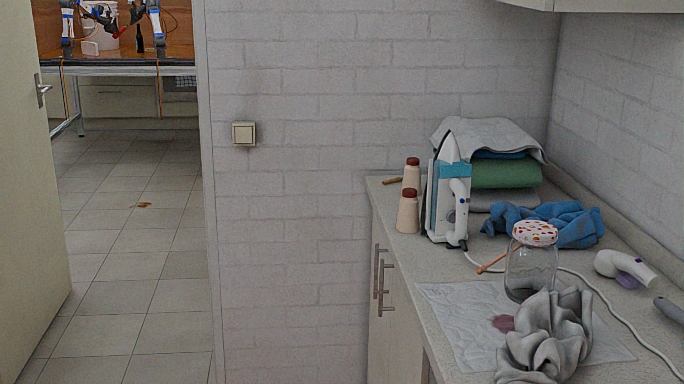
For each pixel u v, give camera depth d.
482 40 1.989
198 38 1.908
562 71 1.988
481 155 1.772
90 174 4.827
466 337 1.198
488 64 2.017
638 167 1.574
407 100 2.031
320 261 2.194
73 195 4.410
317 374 2.347
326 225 2.151
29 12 2.702
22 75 2.617
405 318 1.575
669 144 1.447
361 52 1.967
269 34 1.922
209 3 1.877
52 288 2.910
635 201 1.591
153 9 4.625
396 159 2.095
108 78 5.826
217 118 1.994
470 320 1.255
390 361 1.813
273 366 2.318
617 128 1.669
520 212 1.615
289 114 2.011
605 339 1.198
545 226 1.292
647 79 1.529
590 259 1.517
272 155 2.050
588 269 1.468
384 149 2.079
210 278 2.230
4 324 2.405
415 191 1.623
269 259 2.173
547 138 2.109
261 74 1.960
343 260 2.201
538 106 2.079
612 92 1.691
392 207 1.811
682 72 1.395
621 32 1.641
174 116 5.999
